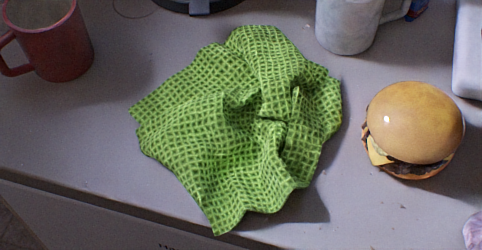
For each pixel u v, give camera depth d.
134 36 0.745
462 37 0.685
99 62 0.724
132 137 0.665
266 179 0.616
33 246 1.540
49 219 0.780
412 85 0.611
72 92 0.701
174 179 0.636
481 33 0.682
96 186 0.633
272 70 0.660
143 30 0.750
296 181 0.592
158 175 0.639
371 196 0.620
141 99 0.689
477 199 0.616
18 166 0.648
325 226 0.603
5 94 0.701
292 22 0.752
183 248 0.710
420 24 0.746
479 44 0.675
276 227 0.604
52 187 0.650
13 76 0.680
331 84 0.675
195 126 0.632
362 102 0.684
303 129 0.625
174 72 0.713
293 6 0.767
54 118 0.681
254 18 0.757
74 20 0.648
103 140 0.664
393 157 0.598
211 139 0.632
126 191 0.629
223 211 0.605
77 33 0.663
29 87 0.706
